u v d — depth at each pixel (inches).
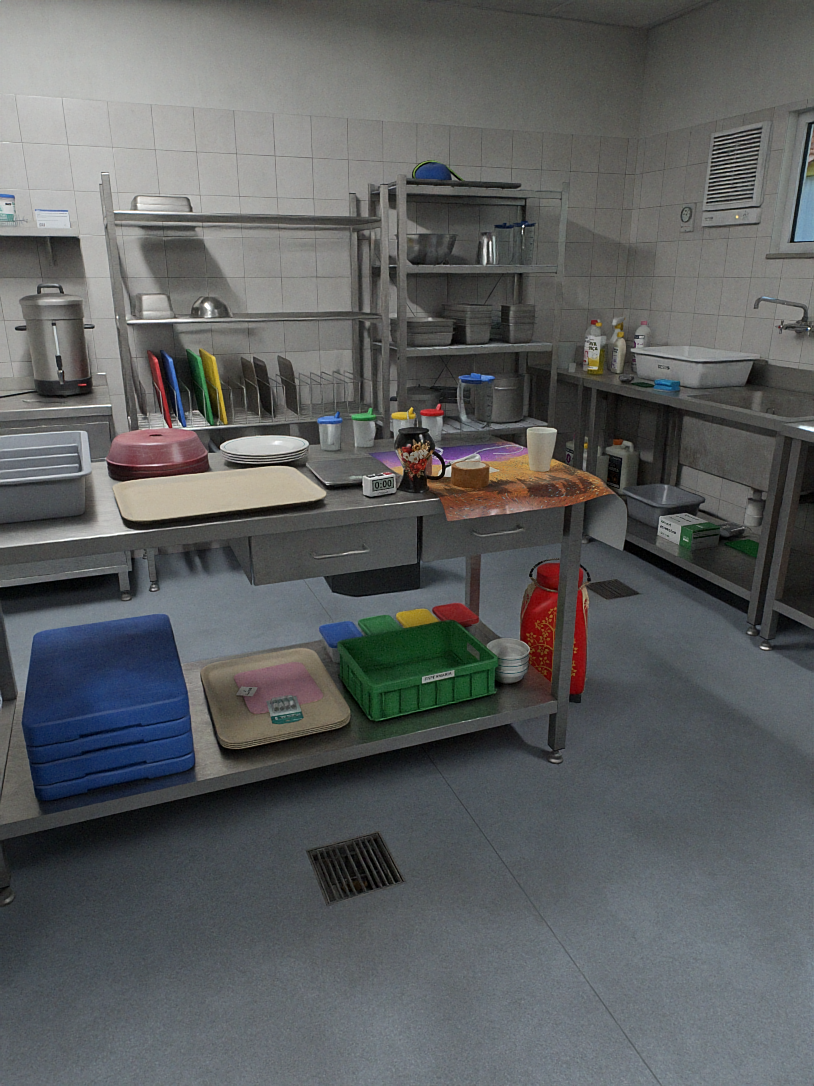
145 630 86.63
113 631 86.39
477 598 108.05
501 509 74.09
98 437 125.19
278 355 149.33
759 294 143.49
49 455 78.27
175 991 62.52
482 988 62.80
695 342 160.28
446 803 84.58
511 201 161.25
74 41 126.88
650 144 165.50
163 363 144.17
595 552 159.81
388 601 136.13
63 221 125.71
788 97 132.63
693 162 154.71
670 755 92.96
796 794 86.05
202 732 82.19
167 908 70.65
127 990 62.61
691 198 156.38
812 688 107.86
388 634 94.22
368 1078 55.80
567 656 86.77
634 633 124.18
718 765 91.08
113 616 130.20
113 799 71.78
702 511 164.42
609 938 67.50
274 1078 55.80
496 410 162.38
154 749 73.63
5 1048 57.94
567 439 186.18
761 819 82.13
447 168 144.16
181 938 67.48
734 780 88.41
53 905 70.98
